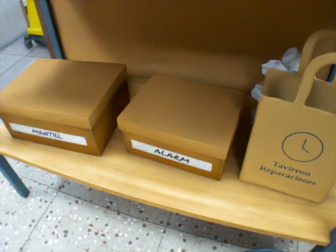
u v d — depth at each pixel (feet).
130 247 2.310
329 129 1.220
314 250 1.595
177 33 2.318
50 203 2.676
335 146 1.265
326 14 1.762
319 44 1.937
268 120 1.360
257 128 1.423
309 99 1.482
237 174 1.827
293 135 1.347
